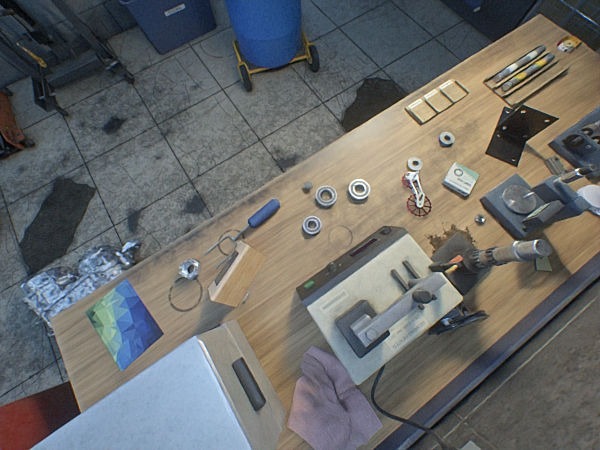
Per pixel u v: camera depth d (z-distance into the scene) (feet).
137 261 5.127
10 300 4.957
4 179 5.788
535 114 2.133
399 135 2.458
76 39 6.112
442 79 2.652
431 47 6.661
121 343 1.949
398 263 1.764
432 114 2.491
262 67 6.283
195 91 6.421
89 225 5.391
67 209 5.532
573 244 2.094
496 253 1.584
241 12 4.972
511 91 2.502
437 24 6.908
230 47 6.850
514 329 1.872
